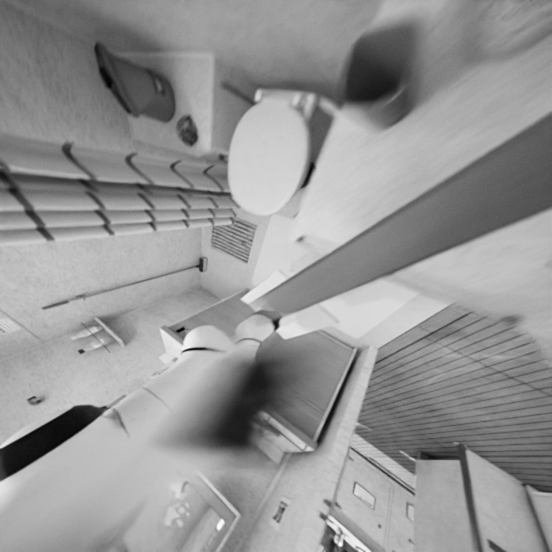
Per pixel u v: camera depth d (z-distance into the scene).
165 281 1.864
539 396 0.993
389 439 1.897
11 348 1.242
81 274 1.261
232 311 1.539
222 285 2.103
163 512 0.802
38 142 0.505
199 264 2.039
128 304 1.714
